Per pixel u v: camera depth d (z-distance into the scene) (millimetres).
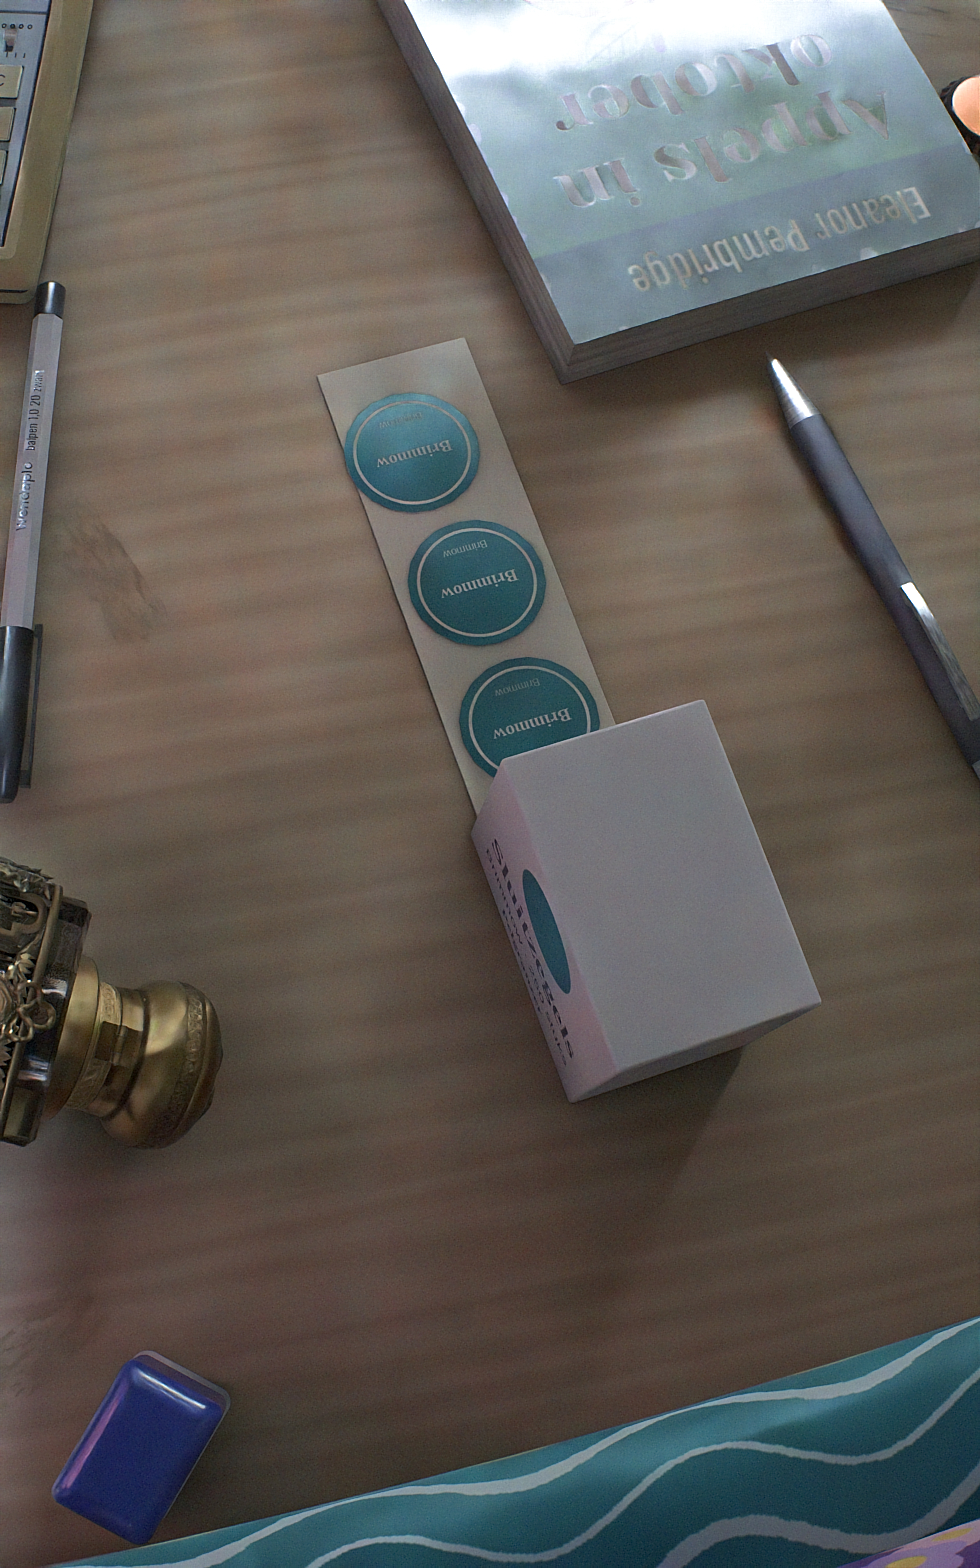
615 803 458
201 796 526
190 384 554
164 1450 428
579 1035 471
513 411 562
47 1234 493
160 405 552
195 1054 470
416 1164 507
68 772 524
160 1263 494
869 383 575
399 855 527
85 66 578
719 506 561
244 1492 482
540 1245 505
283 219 570
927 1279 512
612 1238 507
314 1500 483
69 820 520
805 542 561
